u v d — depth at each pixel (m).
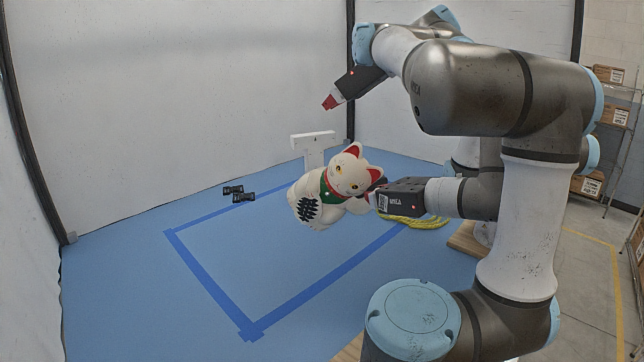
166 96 0.799
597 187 2.116
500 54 0.162
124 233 0.732
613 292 1.257
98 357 0.365
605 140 2.168
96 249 0.653
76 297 0.485
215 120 0.960
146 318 0.462
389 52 0.284
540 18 0.693
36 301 0.350
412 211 0.415
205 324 0.462
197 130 0.918
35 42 0.476
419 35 0.333
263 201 0.908
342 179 0.507
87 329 0.414
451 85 0.160
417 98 0.193
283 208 0.863
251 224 0.781
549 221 0.196
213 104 0.934
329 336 0.444
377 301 0.245
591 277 1.424
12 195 0.394
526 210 0.205
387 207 0.453
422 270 0.586
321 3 1.101
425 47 0.182
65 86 0.574
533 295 0.204
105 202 0.755
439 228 0.733
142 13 0.655
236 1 0.846
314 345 0.428
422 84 0.182
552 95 0.161
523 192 0.205
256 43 0.961
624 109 1.717
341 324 0.467
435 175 1.076
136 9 0.639
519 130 0.183
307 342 0.434
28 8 0.430
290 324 0.470
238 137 1.046
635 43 1.619
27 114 0.521
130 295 0.512
